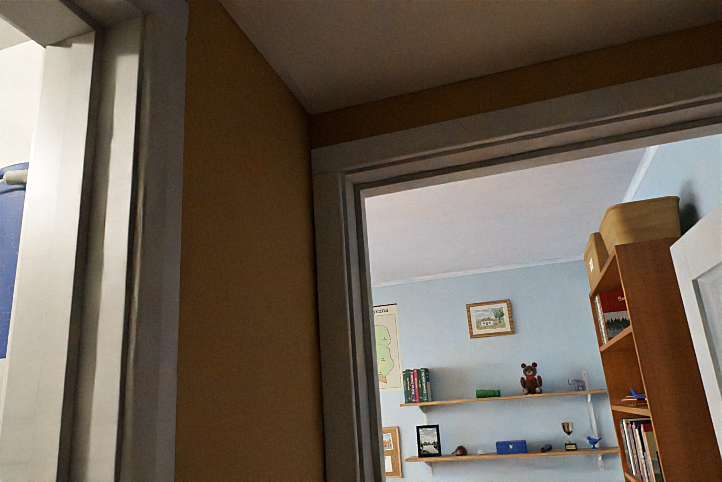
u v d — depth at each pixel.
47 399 0.437
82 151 0.497
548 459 3.409
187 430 0.507
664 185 2.028
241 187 0.686
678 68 0.811
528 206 2.646
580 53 0.863
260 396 0.651
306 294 0.842
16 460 0.445
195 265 0.561
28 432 0.448
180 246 0.518
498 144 0.865
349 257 0.892
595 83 0.843
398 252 3.279
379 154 0.910
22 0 0.506
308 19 0.745
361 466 0.799
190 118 0.595
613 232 1.830
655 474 1.759
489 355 3.678
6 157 1.201
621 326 2.244
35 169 0.526
